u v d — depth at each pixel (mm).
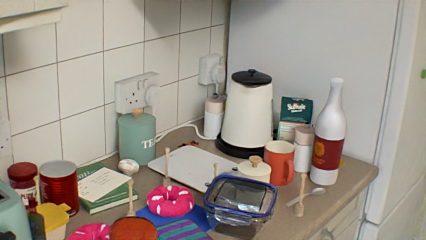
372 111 1487
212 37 1709
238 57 1750
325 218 1245
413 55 1371
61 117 1311
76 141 1373
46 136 1288
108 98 1423
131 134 1398
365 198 1581
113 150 1494
